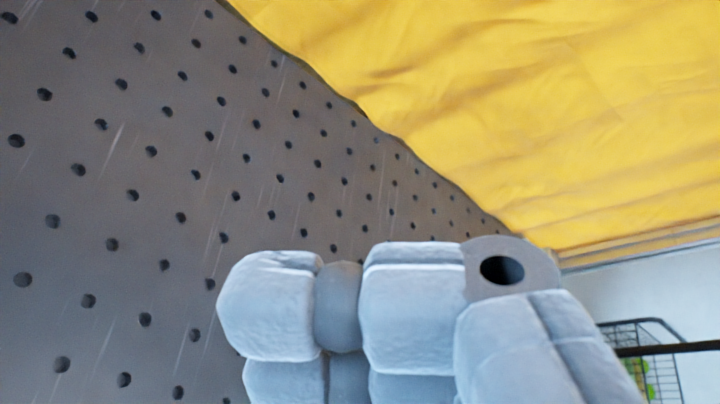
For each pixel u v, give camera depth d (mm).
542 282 72
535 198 926
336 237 658
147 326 449
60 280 410
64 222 425
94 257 434
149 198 487
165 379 447
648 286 1676
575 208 947
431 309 71
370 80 725
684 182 840
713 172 811
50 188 425
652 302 1645
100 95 482
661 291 1641
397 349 75
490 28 630
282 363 89
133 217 470
